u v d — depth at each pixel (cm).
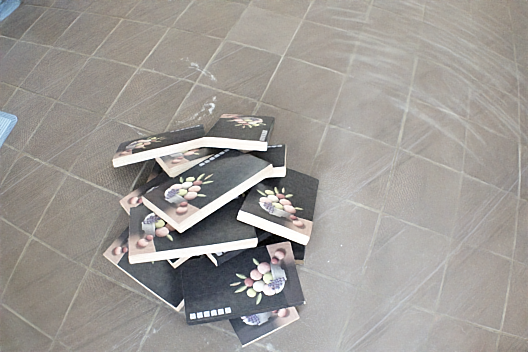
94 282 65.2
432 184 74.2
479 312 62.5
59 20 97.3
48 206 71.7
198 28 93.3
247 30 92.8
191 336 61.5
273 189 61.8
